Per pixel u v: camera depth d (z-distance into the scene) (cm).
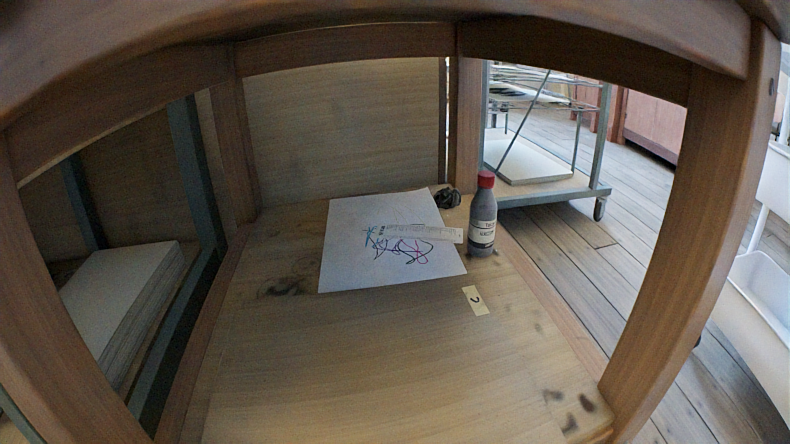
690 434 38.9
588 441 28.3
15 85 5.9
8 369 9.7
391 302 45.5
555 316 45.9
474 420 29.4
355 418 30.6
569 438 27.8
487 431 28.2
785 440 23.1
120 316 44.4
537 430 27.3
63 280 64.2
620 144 211.2
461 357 36.5
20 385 10.4
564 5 9.0
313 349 38.6
